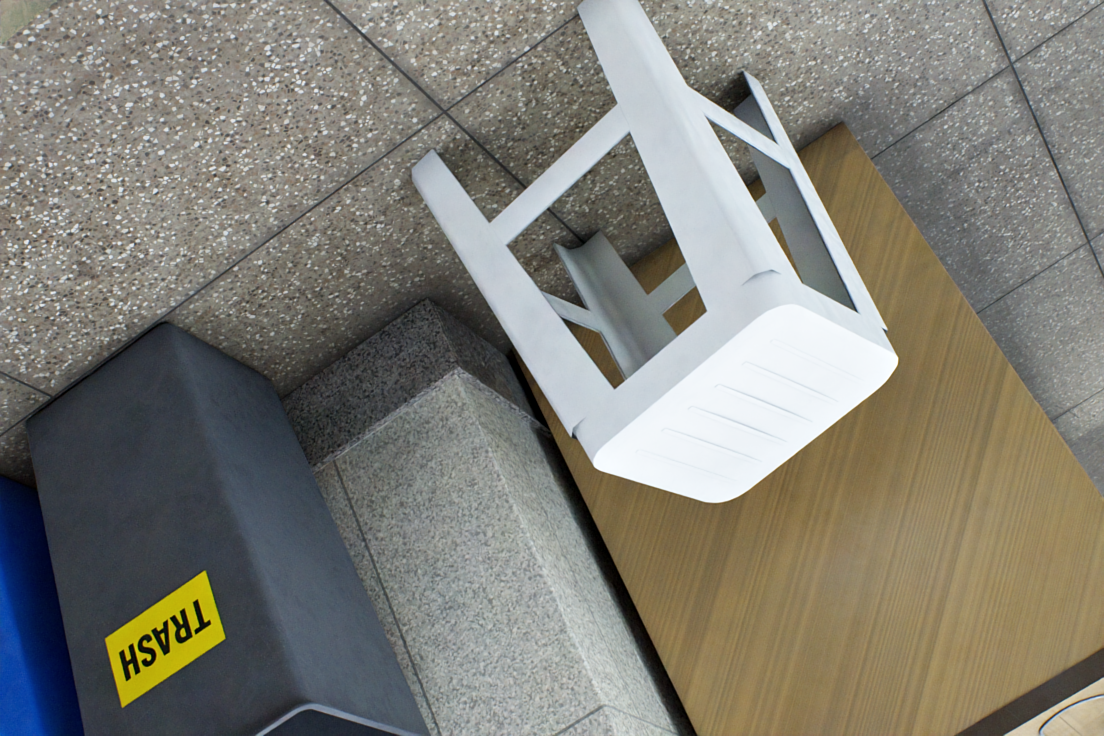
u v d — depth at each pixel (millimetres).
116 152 1734
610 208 2156
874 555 1977
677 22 1923
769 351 1683
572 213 2132
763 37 2006
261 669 1707
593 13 1821
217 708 1714
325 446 2136
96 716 1786
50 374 1972
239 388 2036
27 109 1642
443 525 2027
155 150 1754
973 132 2357
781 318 1638
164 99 1703
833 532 2011
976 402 1987
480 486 2022
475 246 1862
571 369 1754
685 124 1734
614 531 2146
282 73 1740
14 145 1672
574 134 2008
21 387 1970
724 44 1987
